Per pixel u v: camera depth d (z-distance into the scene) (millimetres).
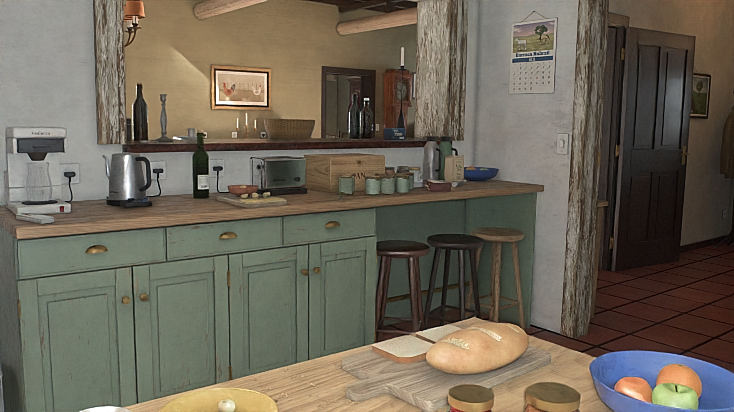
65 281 2230
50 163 2495
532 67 3866
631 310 4332
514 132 4015
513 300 3860
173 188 3026
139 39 8564
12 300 2236
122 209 2520
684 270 5551
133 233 2365
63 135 2372
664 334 3838
